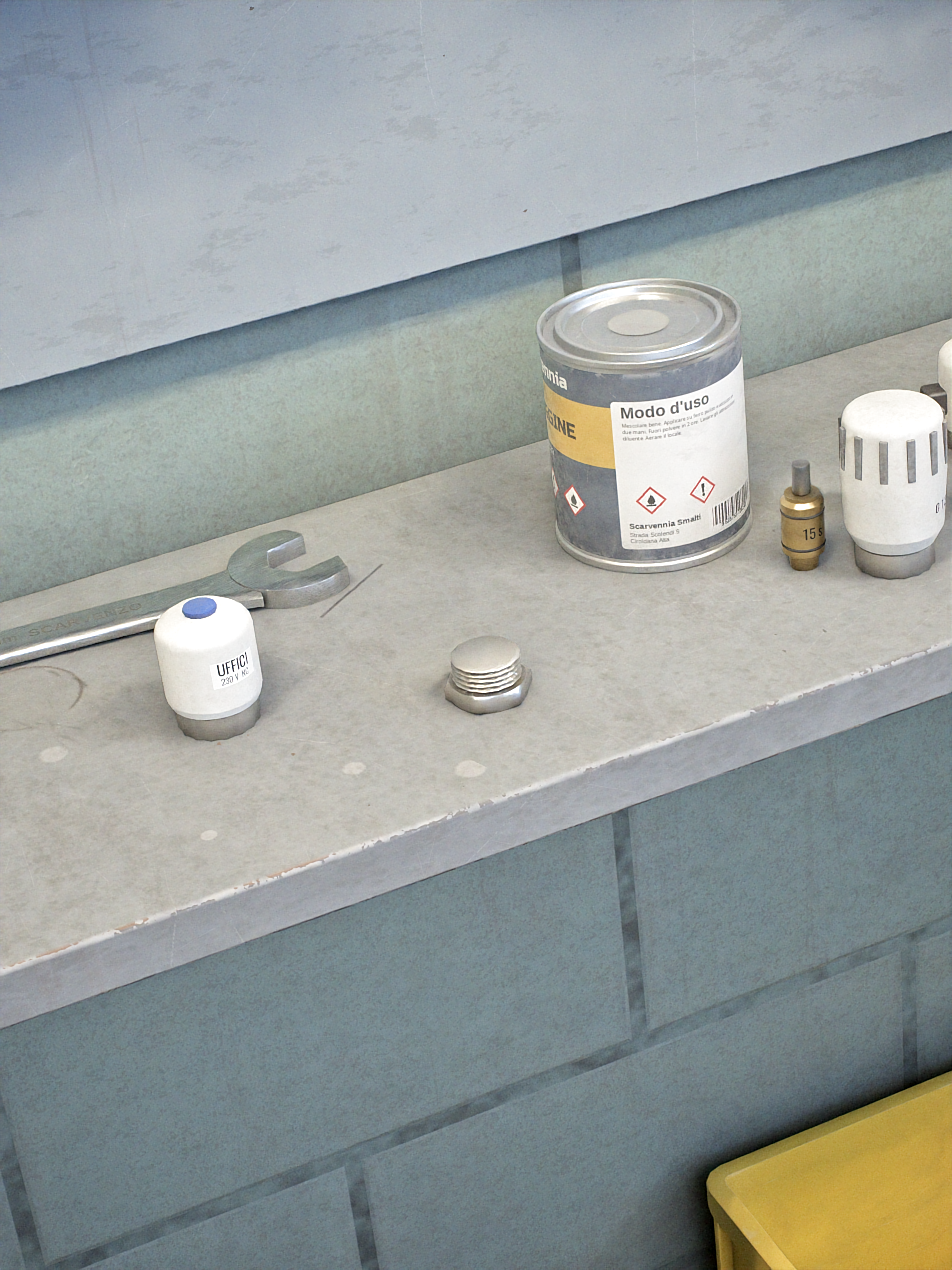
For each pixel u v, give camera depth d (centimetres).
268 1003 148.9
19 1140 145.6
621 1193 168.4
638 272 137.9
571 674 118.8
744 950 163.5
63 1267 151.0
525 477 136.2
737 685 116.5
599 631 121.8
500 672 116.0
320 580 126.5
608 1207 168.4
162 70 119.6
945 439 120.4
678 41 130.5
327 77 123.2
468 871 151.0
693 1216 172.3
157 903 106.5
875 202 142.5
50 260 121.3
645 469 123.2
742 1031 166.6
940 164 143.3
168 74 119.8
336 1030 152.0
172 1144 150.5
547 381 124.5
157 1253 153.6
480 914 152.8
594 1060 162.1
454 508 134.0
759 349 143.5
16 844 111.3
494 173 129.3
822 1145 169.0
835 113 136.4
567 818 112.8
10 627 127.8
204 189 123.1
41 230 120.5
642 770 113.4
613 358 121.3
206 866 108.5
